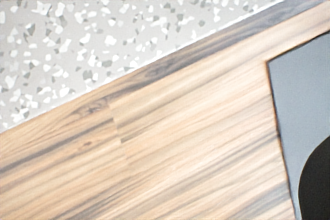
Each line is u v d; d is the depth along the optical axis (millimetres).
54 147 1371
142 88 1402
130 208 1501
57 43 278
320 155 94
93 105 1371
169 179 1514
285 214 1696
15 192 1374
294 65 1529
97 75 291
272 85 1525
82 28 280
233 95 1499
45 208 1415
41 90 283
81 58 285
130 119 1418
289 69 1527
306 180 95
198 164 1531
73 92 289
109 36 286
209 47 1429
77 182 1423
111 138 1416
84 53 285
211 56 1439
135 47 293
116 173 1453
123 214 1500
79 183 1426
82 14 278
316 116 1610
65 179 1409
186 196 1551
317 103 1597
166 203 1535
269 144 1591
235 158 1566
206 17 301
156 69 1398
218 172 1562
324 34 1532
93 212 1466
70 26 278
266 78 1518
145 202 1511
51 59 280
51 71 282
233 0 304
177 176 1520
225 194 1594
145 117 1430
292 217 1710
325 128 1636
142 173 1479
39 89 283
